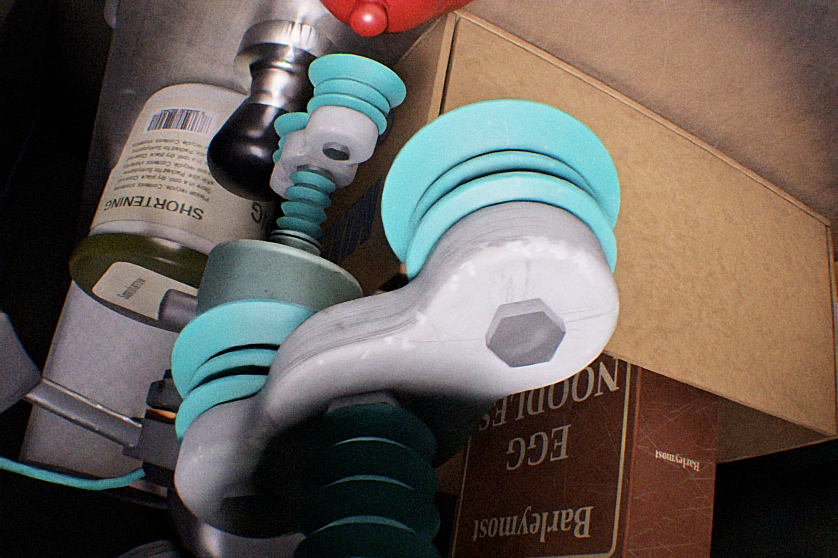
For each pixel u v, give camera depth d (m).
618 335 0.365
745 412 0.505
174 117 0.454
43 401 0.203
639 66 0.399
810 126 0.412
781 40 0.359
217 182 0.406
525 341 0.089
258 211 0.465
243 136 0.380
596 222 0.095
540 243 0.085
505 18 0.385
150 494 0.492
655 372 0.403
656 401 0.398
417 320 0.091
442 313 0.089
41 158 2.123
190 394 0.113
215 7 0.405
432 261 0.092
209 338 0.121
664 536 0.375
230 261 0.238
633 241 0.389
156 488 0.488
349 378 0.095
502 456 0.486
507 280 0.086
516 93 0.381
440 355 0.093
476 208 0.093
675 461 0.392
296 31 0.406
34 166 2.107
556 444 0.440
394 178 0.106
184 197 0.431
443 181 0.098
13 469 0.199
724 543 0.788
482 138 0.100
